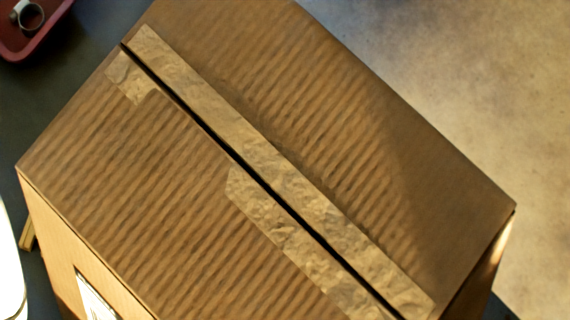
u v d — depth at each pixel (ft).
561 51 7.747
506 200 3.307
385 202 3.321
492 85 7.682
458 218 3.294
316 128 3.410
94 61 4.582
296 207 3.325
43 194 3.374
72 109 3.462
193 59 3.504
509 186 7.433
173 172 3.377
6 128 4.498
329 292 3.234
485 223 3.285
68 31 4.633
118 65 3.505
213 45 3.517
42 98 4.536
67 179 3.385
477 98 7.654
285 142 3.399
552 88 7.657
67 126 3.443
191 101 3.454
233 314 3.226
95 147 3.416
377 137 3.392
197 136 3.414
